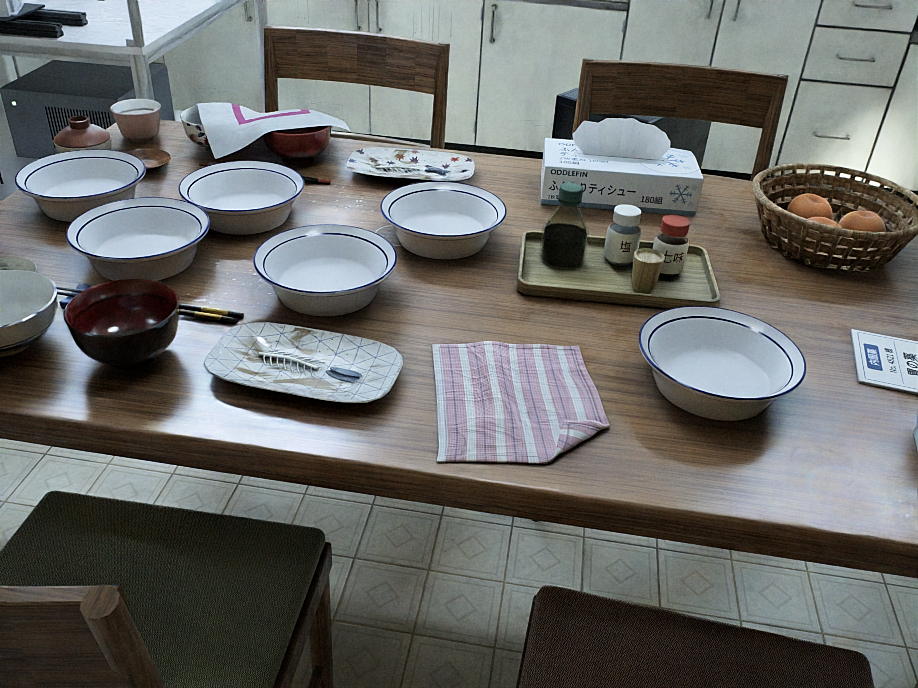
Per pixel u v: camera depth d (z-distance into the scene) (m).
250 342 0.960
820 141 3.043
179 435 0.842
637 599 1.609
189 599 1.016
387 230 1.233
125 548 1.077
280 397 0.898
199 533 1.103
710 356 0.978
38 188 1.242
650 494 0.801
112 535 1.094
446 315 1.048
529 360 0.972
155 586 1.029
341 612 1.554
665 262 1.116
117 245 1.135
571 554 1.694
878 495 0.814
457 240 1.135
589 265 1.161
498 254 1.187
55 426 0.859
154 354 0.906
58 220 1.212
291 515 1.748
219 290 1.073
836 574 1.682
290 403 0.891
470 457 0.828
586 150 1.338
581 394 0.921
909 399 0.946
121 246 1.133
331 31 1.735
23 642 0.562
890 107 2.939
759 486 0.817
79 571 1.043
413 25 3.054
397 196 1.229
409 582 1.618
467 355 0.972
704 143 2.477
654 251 1.092
